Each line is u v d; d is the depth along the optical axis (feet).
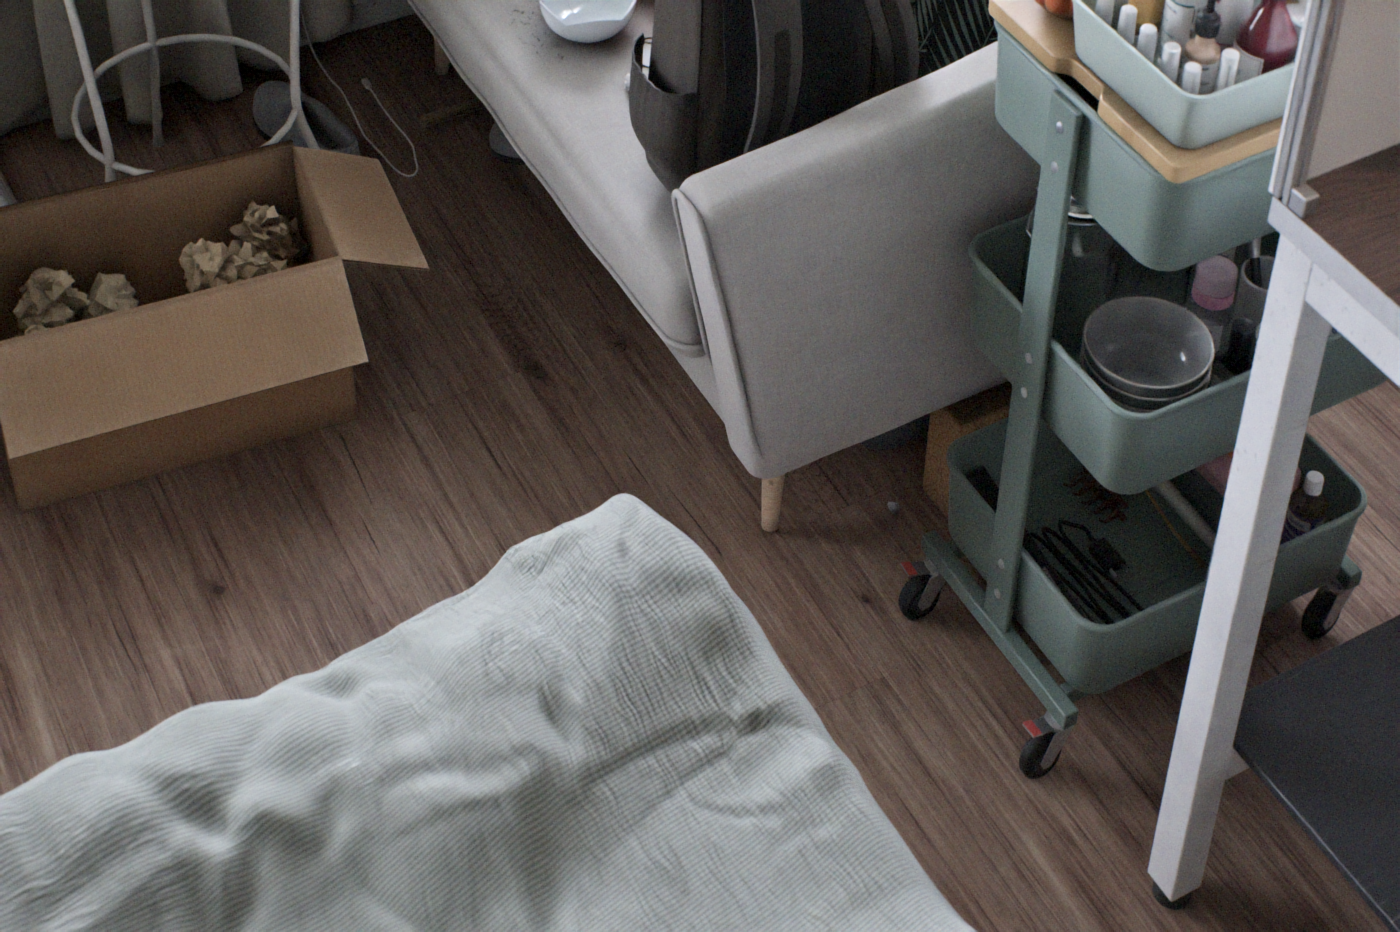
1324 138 6.437
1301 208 6.351
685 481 9.740
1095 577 8.817
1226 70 6.943
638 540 6.241
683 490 9.698
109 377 9.055
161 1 11.392
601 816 5.563
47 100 11.462
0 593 9.156
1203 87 7.094
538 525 9.518
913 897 5.509
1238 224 7.270
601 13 9.670
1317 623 9.053
